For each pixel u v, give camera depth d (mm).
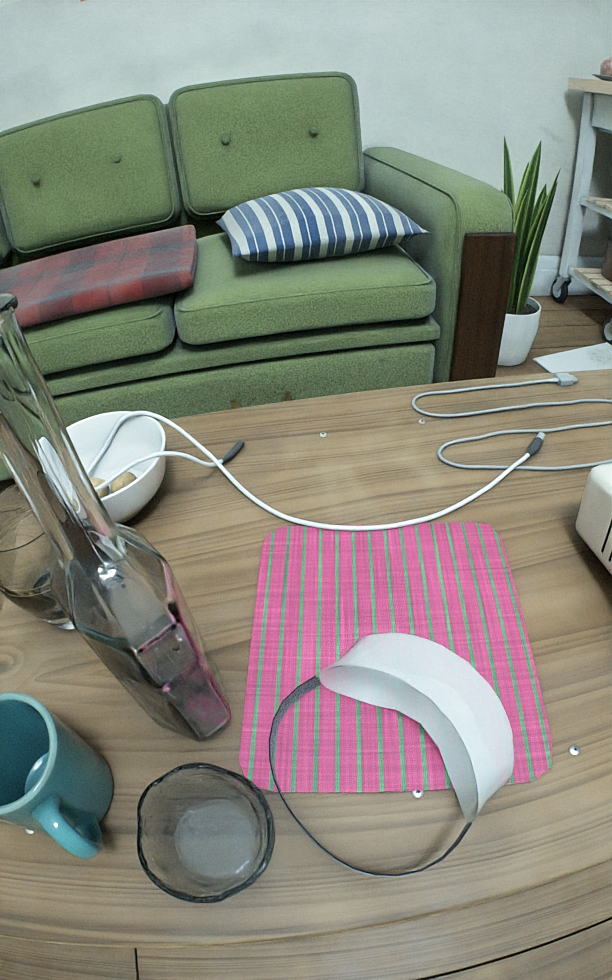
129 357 1000
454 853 276
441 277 955
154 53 1110
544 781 301
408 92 1287
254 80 1086
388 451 558
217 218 1379
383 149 1271
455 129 1384
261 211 928
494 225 839
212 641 405
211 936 247
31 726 303
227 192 1244
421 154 1443
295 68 1205
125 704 368
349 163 1239
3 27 930
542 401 611
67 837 228
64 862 279
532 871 259
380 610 413
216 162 1188
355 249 946
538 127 1378
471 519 479
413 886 264
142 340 923
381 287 924
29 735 309
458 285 937
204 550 475
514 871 262
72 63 1077
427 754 325
